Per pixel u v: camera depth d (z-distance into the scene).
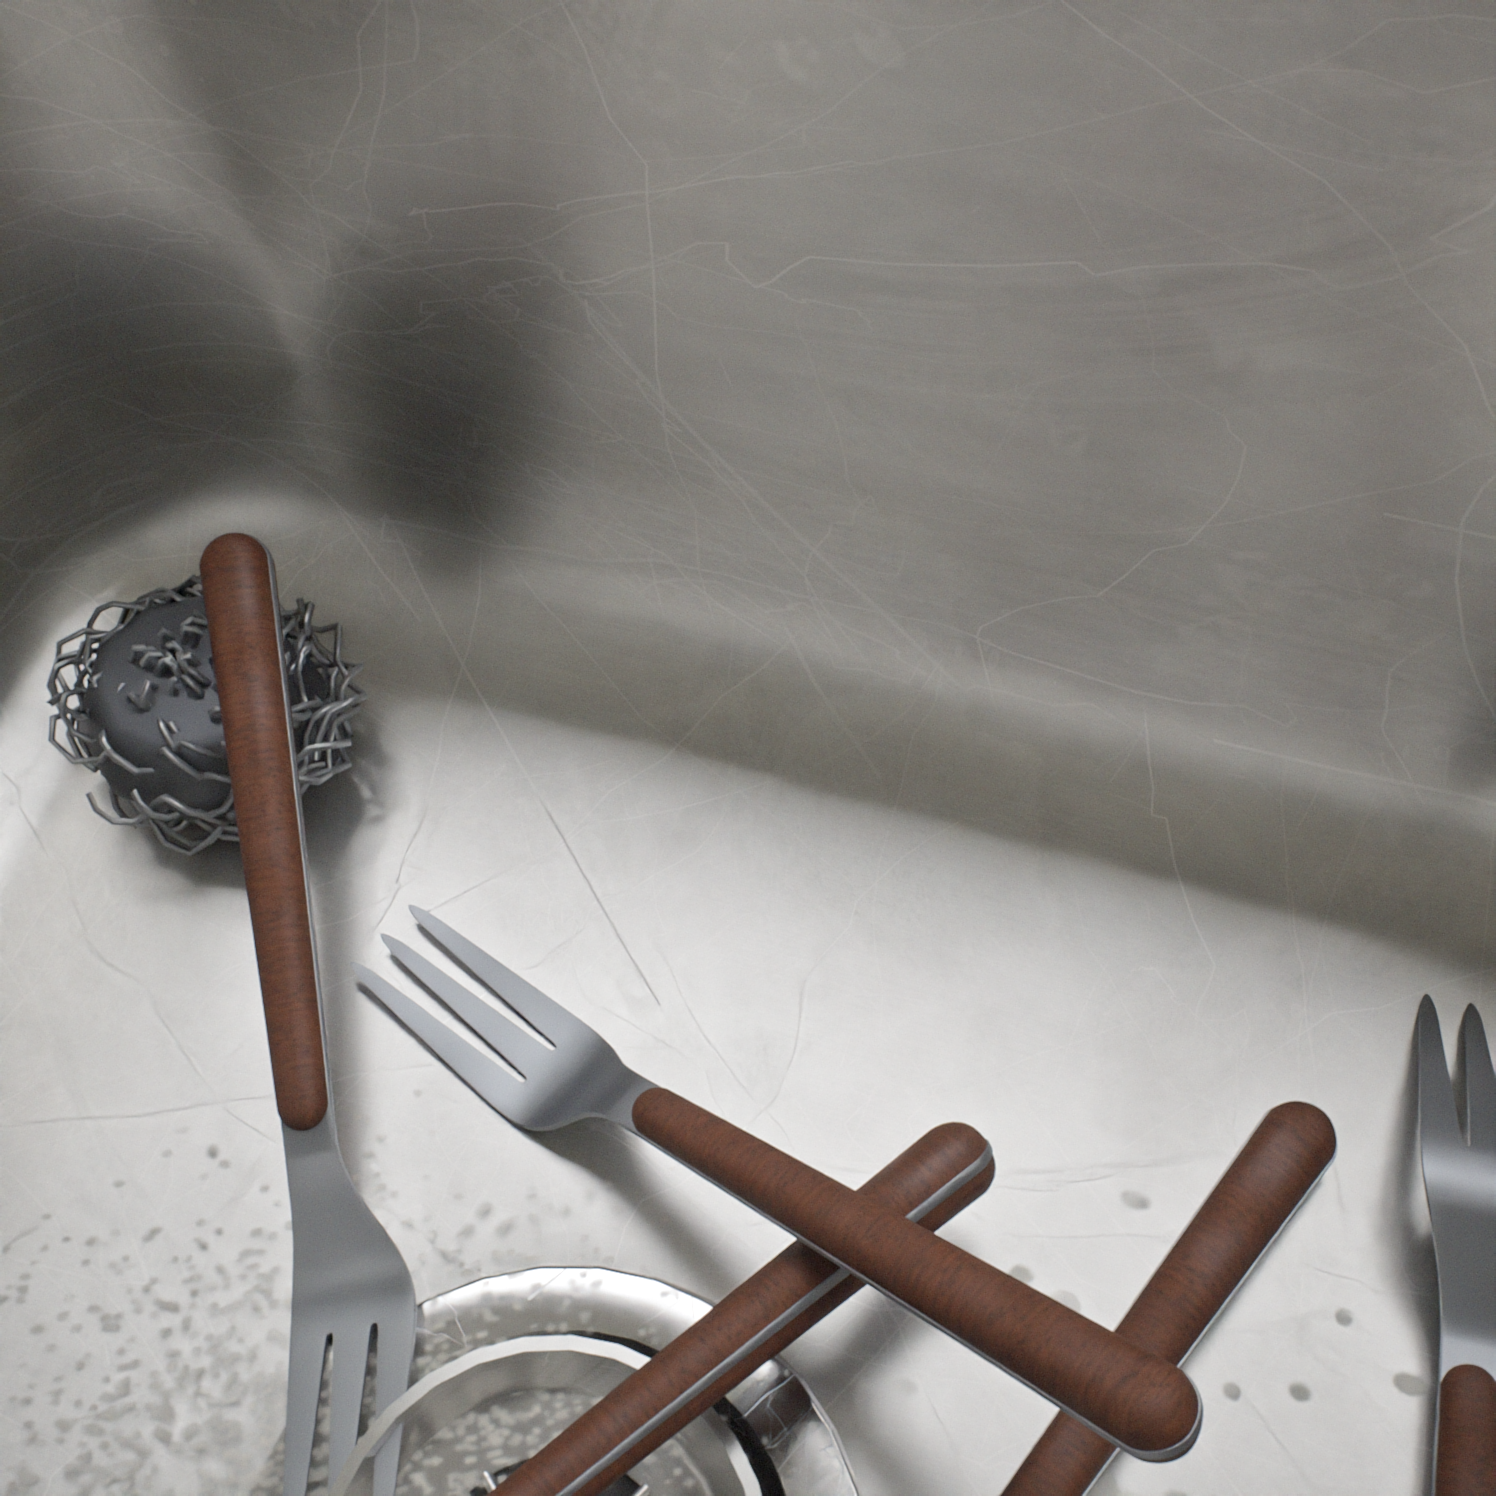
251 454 0.491
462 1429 0.395
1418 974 0.435
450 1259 0.413
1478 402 0.371
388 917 0.451
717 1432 0.381
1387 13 0.318
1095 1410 0.322
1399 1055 0.426
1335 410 0.383
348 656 0.486
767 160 0.377
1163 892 0.447
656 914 0.449
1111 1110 0.423
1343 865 0.447
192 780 0.439
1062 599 0.447
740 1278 0.409
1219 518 0.414
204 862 0.460
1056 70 0.343
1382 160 0.338
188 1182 0.423
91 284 0.449
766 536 0.461
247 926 0.451
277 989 0.407
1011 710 0.464
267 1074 0.434
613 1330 0.404
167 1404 0.401
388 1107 0.429
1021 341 0.393
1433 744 0.443
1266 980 0.436
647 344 0.426
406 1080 0.432
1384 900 0.443
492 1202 0.418
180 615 0.453
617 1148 0.423
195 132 0.418
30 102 0.412
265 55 0.397
